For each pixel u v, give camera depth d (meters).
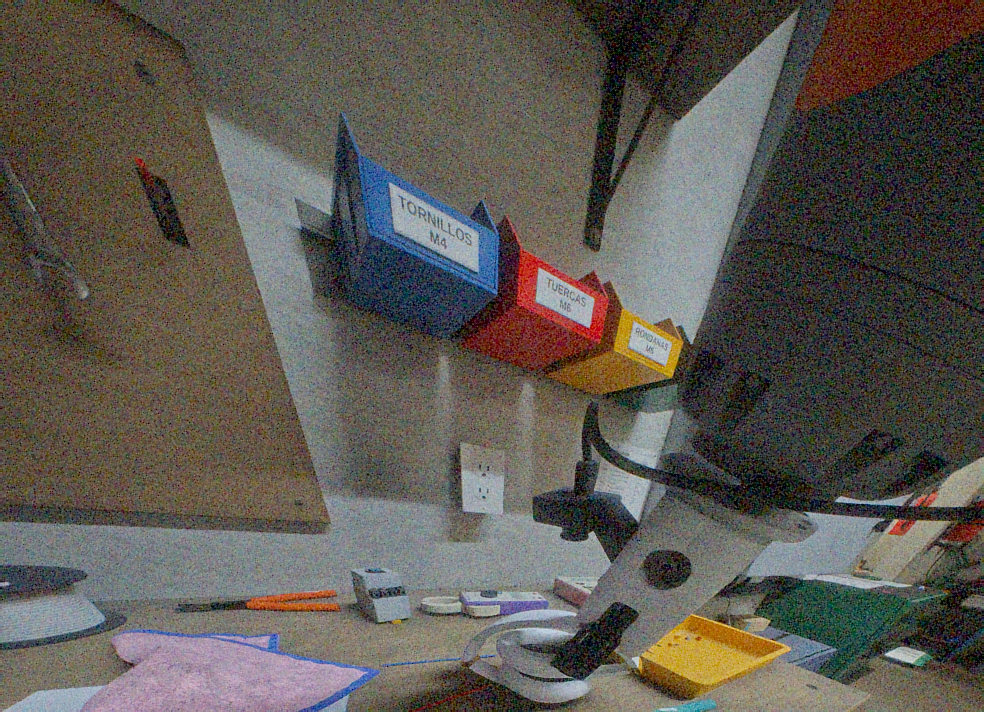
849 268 0.058
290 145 0.282
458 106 0.310
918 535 2.246
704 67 0.336
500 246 0.297
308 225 0.302
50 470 0.317
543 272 0.293
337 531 0.481
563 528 0.175
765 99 0.413
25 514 0.336
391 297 0.316
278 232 0.305
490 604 0.488
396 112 0.296
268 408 0.361
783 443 0.082
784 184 0.061
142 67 0.230
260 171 0.283
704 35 0.314
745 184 0.458
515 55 0.308
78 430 0.311
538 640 0.301
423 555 0.567
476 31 0.291
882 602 1.115
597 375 0.442
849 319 0.061
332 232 0.311
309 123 0.280
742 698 0.350
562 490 0.168
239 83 0.257
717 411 0.086
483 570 0.645
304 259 0.321
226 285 0.301
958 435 0.072
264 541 0.446
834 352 0.065
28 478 0.314
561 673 0.257
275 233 0.305
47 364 0.283
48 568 0.327
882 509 0.090
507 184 0.354
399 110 0.297
